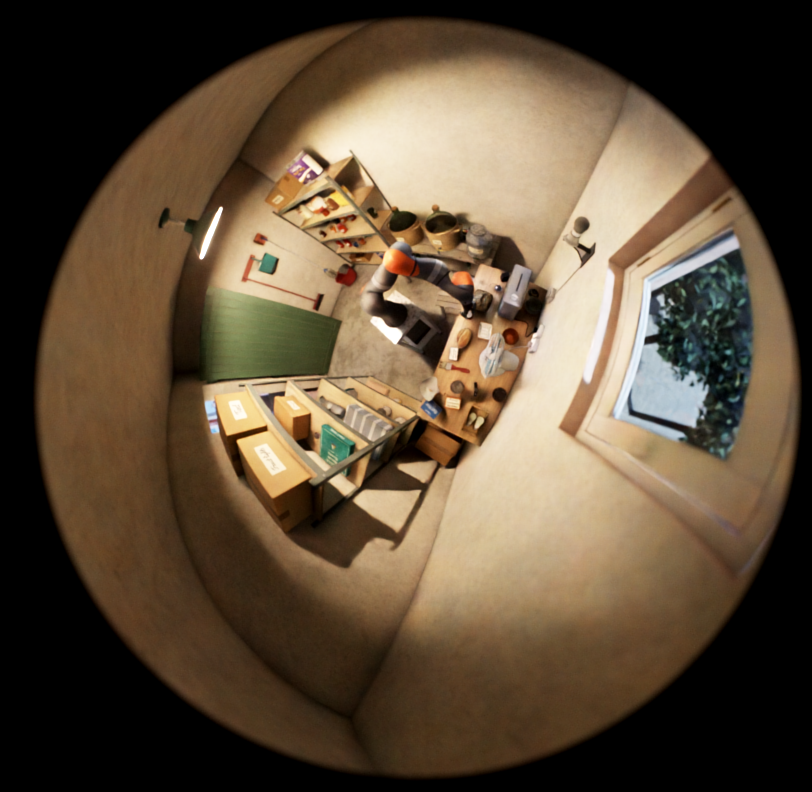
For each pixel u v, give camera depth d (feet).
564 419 1.131
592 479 0.551
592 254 0.910
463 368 3.756
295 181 1.706
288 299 5.633
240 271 3.011
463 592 0.828
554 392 1.467
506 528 1.065
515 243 3.463
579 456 0.746
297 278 5.406
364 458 3.052
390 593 1.403
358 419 4.197
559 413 1.224
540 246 2.996
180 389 1.996
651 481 0.266
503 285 3.149
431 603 0.997
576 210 1.184
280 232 3.340
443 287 2.493
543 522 0.731
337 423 3.173
